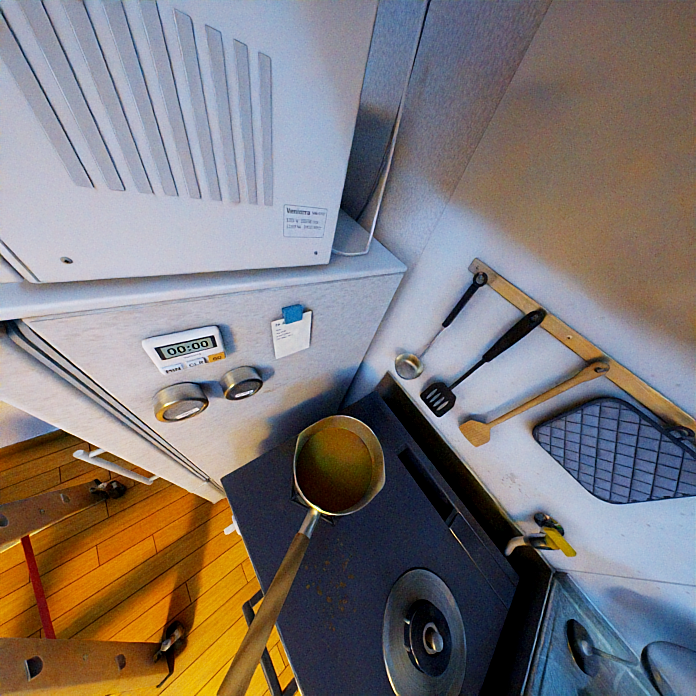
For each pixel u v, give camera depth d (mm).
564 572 470
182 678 711
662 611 363
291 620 351
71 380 247
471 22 307
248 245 257
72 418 276
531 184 313
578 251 300
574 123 267
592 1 232
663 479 291
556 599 450
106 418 307
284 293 331
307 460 443
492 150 333
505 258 366
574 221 294
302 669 326
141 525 882
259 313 330
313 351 507
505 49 291
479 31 304
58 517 626
